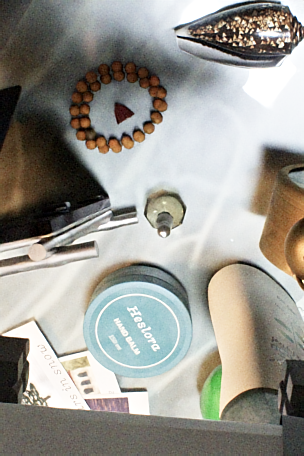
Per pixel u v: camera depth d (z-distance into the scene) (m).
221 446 0.154
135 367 0.560
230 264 0.574
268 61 0.493
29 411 0.161
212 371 0.578
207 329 0.597
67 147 0.542
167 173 0.548
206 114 0.530
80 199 0.557
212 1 0.500
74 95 0.510
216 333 0.500
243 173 0.546
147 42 0.512
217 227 0.563
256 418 0.380
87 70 0.520
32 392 0.614
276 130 0.533
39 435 0.153
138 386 0.619
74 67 0.520
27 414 0.160
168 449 0.152
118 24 0.508
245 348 0.445
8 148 0.544
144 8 0.503
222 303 0.513
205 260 0.574
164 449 0.152
